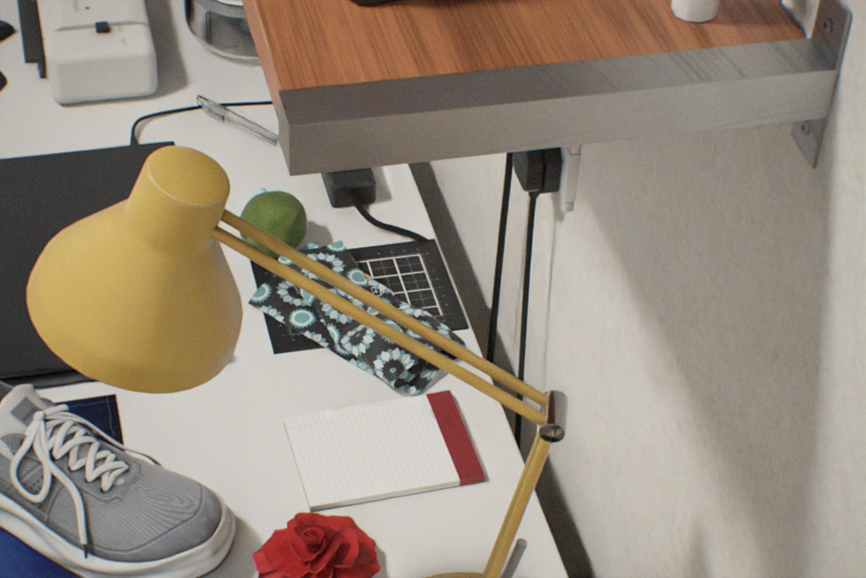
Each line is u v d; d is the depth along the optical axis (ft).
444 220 6.153
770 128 3.318
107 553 4.406
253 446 4.870
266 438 4.896
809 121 3.123
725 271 3.631
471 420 4.984
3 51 6.305
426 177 6.354
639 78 2.954
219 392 5.027
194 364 3.521
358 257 5.498
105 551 4.406
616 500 4.576
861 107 2.942
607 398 4.541
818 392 3.254
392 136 2.868
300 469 4.776
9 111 6.027
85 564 4.428
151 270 3.426
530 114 2.906
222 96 6.150
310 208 5.690
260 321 5.265
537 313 5.105
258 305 5.293
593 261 4.512
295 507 4.705
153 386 3.505
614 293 4.375
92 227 3.508
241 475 4.785
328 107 2.851
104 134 5.949
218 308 3.542
